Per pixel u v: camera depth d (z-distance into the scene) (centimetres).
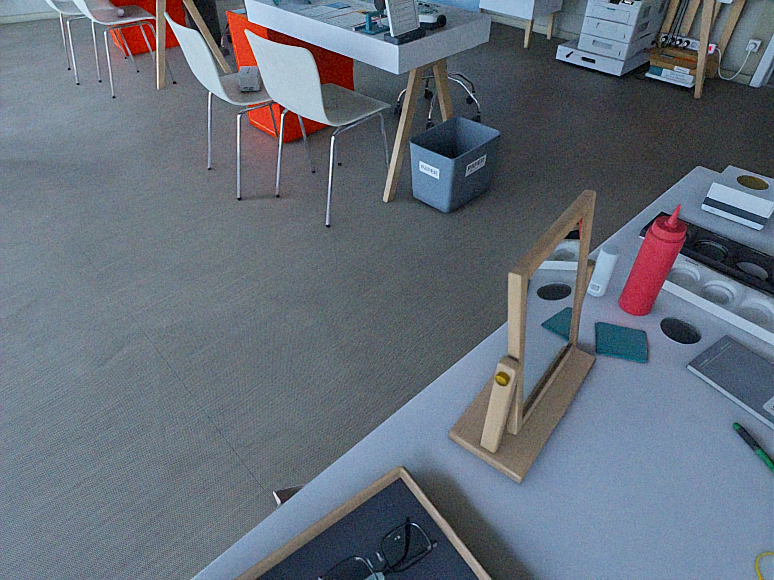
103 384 167.7
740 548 57.1
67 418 158.2
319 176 265.8
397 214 238.6
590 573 55.5
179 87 361.5
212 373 170.4
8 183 265.5
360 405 160.0
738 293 85.1
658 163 270.3
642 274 79.0
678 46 363.2
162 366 173.0
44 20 497.3
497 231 227.4
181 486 141.2
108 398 163.5
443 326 184.7
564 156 277.7
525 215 236.4
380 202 246.5
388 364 172.1
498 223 231.9
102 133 308.0
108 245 224.2
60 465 146.4
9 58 414.3
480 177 241.9
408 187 256.3
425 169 231.6
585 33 363.5
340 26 209.0
